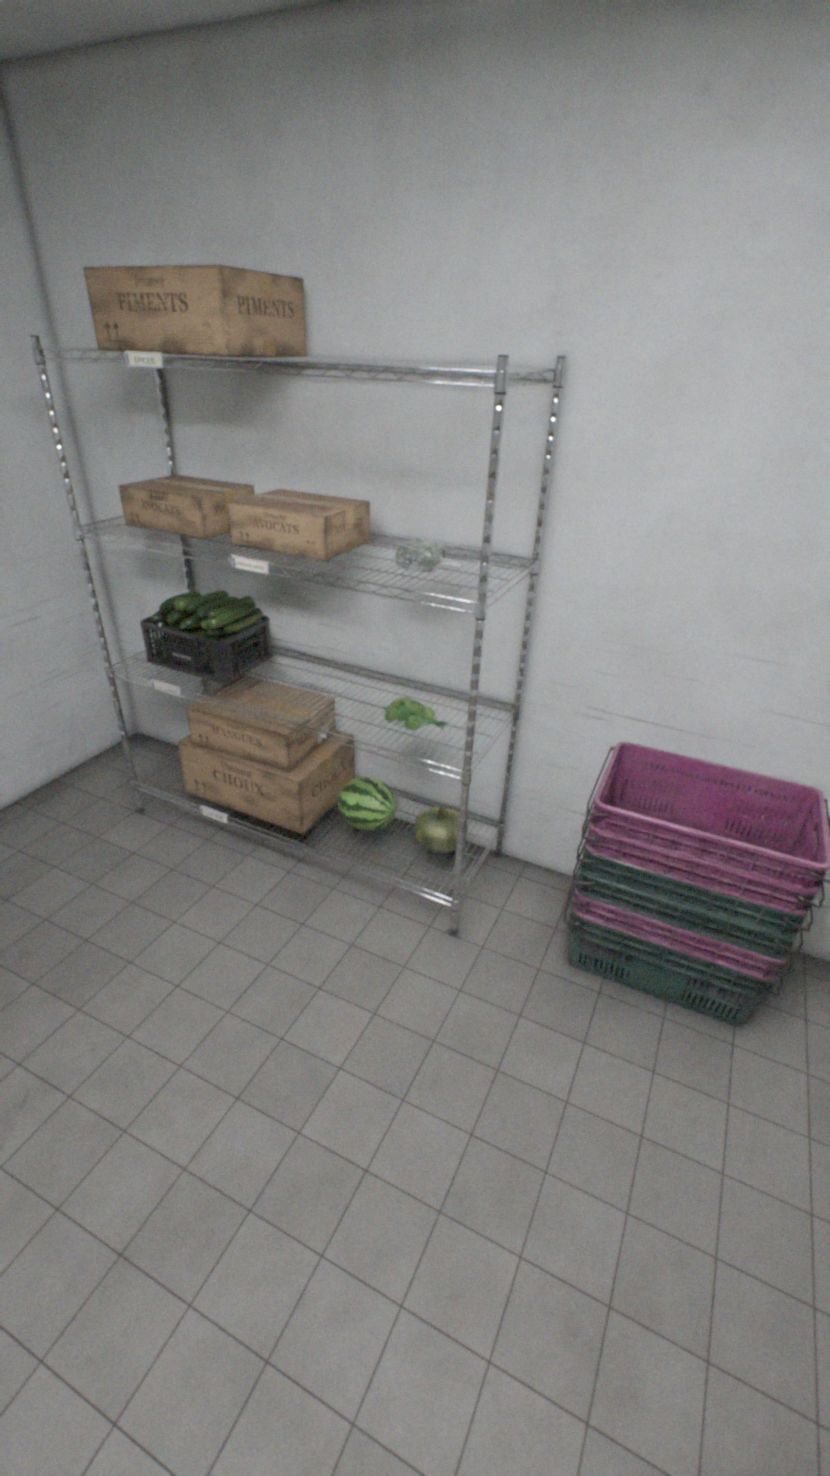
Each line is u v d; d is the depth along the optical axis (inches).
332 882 98.50
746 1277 57.82
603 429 71.93
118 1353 52.11
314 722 98.19
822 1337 54.44
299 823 97.29
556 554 80.29
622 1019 79.86
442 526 85.16
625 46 57.72
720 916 72.21
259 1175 63.57
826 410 62.81
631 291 65.34
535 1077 73.10
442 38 63.01
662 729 84.35
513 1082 72.52
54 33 74.80
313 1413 49.56
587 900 79.04
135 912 92.06
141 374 95.03
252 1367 51.67
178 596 97.40
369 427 83.53
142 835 106.31
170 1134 66.57
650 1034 78.22
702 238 61.19
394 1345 53.09
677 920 75.01
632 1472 47.49
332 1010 79.58
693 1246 59.70
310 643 103.59
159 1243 58.53
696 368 65.82
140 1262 57.28
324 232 75.49
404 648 96.21
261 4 66.56
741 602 73.59
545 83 61.17
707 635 76.77
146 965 84.36
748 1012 77.63
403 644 95.98
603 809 72.43
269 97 71.78
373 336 78.28
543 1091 71.75
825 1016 81.19
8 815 109.56
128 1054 73.83
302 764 97.16
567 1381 51.58
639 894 75.43
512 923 92.65
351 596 96.22
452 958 86.98
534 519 79.57
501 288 70.19
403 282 74.17
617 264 64.87
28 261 93.02
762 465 67.02
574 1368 52.25
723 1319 55.24
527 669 88.97
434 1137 67.18
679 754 82.29
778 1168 65.72
